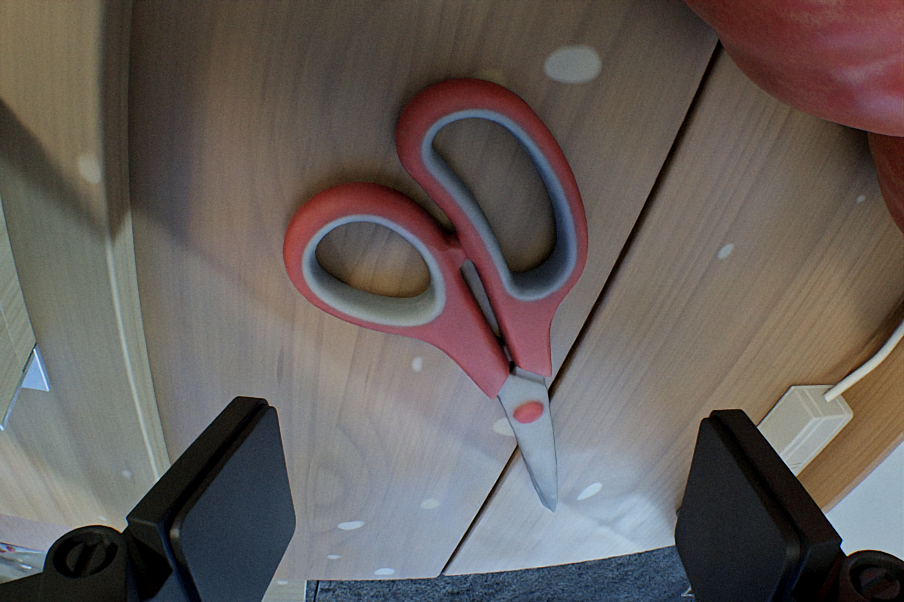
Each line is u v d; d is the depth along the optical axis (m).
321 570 0.269
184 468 0.068
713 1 0.074
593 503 0.272
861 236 0.182
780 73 0.080
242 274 0.141
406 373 0.178
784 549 0.055
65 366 0.125
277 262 0.141
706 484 0.084
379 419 0.191
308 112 0.116
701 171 0.148
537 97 0.125
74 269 0.107
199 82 0.105
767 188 0.157
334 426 0.189
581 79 0.124
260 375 0.166
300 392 0.174
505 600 2.715
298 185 0.128
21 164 0.088
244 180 0.123
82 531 0.055
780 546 0.056
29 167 0.089
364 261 0.146
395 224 0.128
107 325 0.120
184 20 0.095
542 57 0.119
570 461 0.237
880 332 0.237
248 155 0.120
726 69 0.127
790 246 0.177
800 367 0.234
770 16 0.065
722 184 0.153
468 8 0.108
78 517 0.174
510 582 2.515
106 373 0.130
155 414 0.161
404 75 0.116
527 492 0.248
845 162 0.156
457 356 0.161
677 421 0.235
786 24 0.064
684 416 0.234
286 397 0.175
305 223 0.124
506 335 0.162
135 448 0.152
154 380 0.158
